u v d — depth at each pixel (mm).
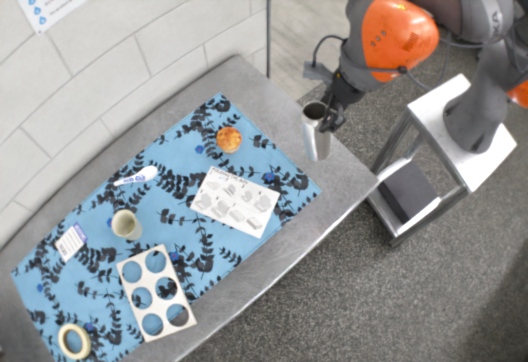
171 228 951
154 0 768
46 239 936
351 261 1785
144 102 1060
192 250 928
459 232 1821
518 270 1697
